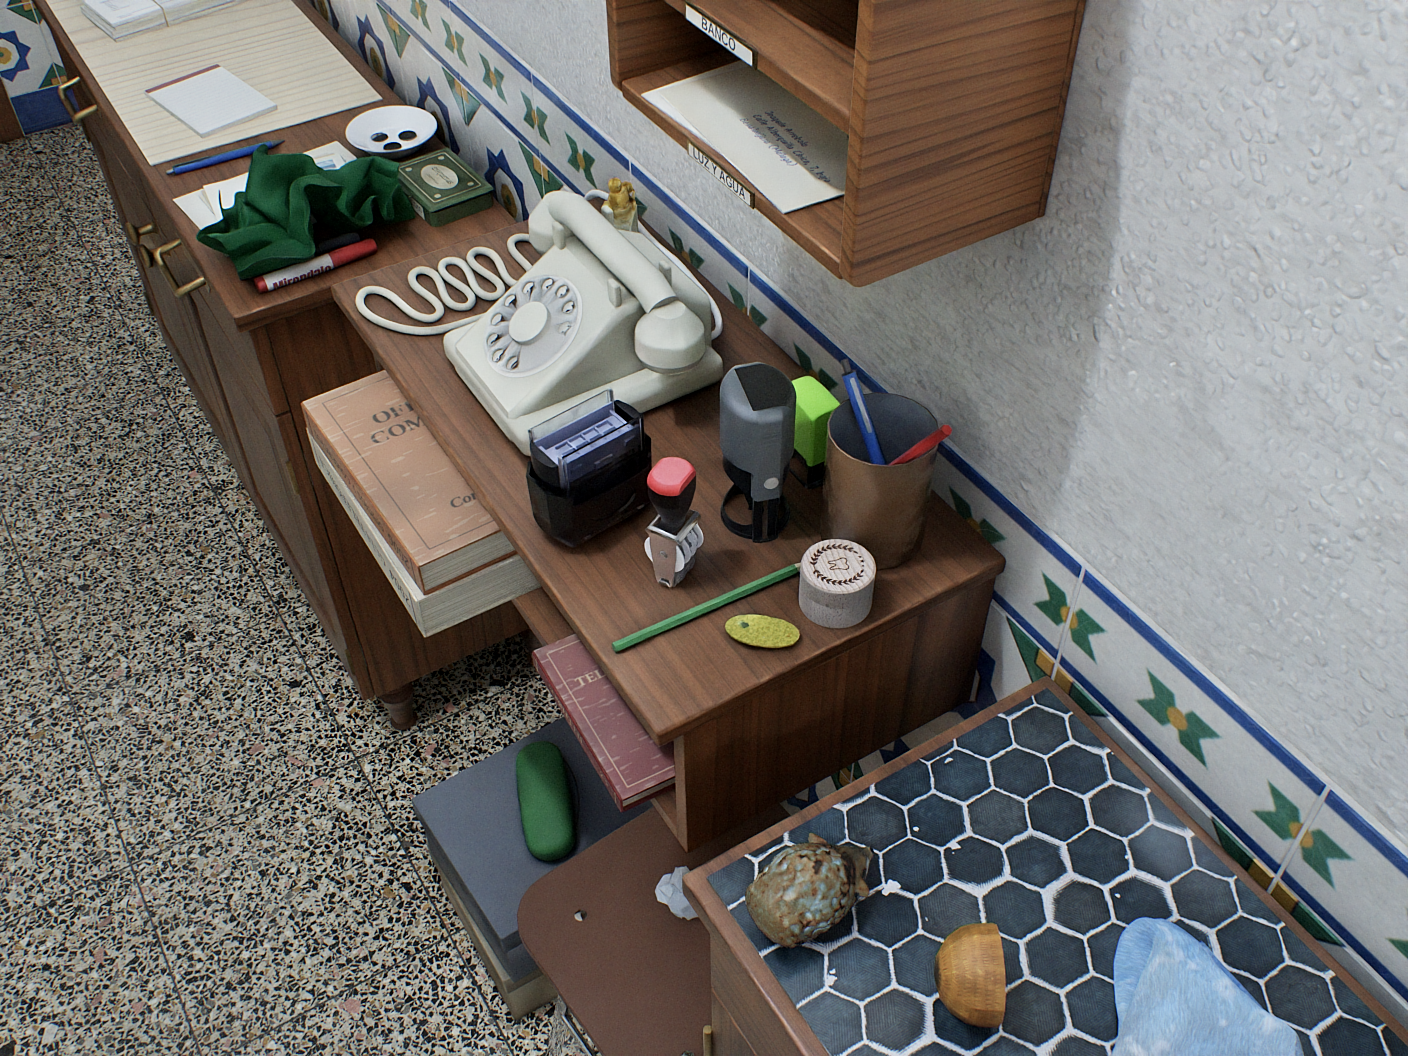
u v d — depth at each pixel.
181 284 1.855
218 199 1.568
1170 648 0.842
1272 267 0.667
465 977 1.757
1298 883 0.823
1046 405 0.863
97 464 2.447
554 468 0.913
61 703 2.073
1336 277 0.637
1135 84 0.697
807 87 0.706
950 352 0.932
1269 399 0.701
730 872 0.841
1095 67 0.716
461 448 1.048
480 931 1.672
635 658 0.902
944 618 0.979
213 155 1.645
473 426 1.066
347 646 1.830
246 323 1.430
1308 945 0.808
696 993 1.297
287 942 1.794
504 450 1.046
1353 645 0.717
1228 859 0.849
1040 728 0.915
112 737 2.027
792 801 1.528
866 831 0.861
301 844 1.897
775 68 0.725
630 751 1.020
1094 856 0.847
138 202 1.928
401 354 1.130
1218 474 0.754
